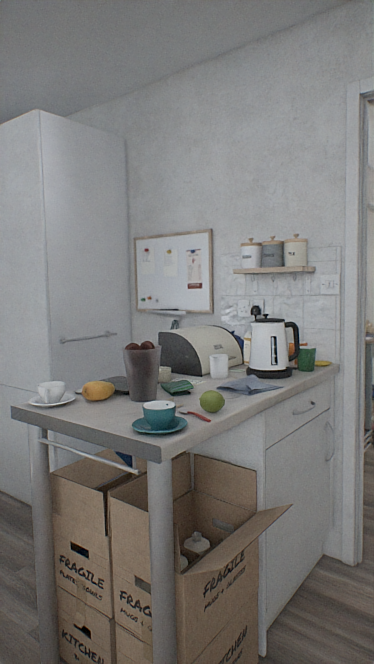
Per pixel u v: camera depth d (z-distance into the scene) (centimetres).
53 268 223.5
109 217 252.0
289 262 189.4
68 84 244.5
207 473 154.4
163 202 246.2
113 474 171.0
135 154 255.9
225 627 129.8
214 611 124.3
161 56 216.9
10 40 199.9
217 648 125.9
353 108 179.2
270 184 205.9
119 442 106.8
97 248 245.8
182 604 113.5
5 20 185.0
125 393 146.0
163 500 104.7
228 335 197.9
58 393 134.6
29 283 228.5
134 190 258.9
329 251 190.9
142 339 265.4
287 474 158.5
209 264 228.8
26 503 260.5
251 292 216.1
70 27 191.0
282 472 155.0
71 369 234.9
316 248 194.3
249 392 145.6
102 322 250.8
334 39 182.7
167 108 238.8
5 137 230.3
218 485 151.8
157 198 248.6
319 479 184.2
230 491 148.7
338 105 184.0
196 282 235.6
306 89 191.7
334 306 191.6
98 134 243.3
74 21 186.8
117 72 232.1
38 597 140.6
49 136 218.8
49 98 262.0
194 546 148.2
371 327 405.8
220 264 225.8
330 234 190.8
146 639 123.4
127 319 266.5
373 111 293.4
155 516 105.1
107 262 252.1
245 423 145.5
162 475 104.1
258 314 211.1
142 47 208.3
